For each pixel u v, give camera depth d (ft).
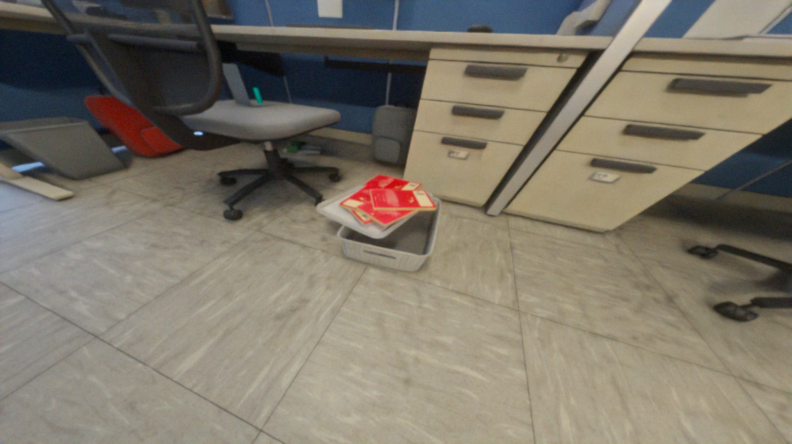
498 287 2.106
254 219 2.764
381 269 2.204
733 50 1.445
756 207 3.989
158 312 1.700
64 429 1.151
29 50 3.150
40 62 3.261
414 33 1.930
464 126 2.464
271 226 2.668
